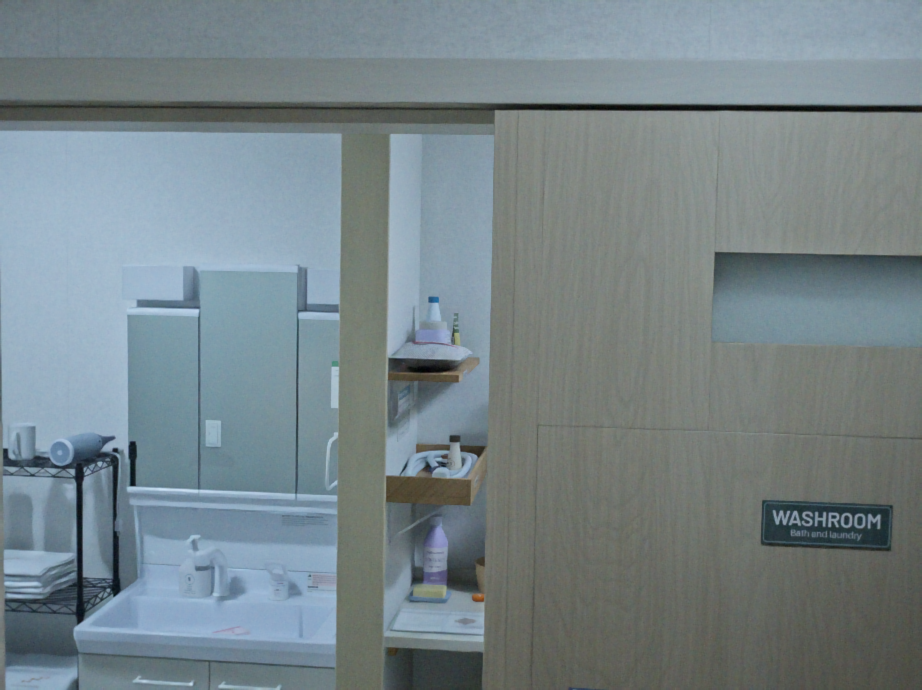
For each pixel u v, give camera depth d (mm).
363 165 2940
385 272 2955
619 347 1575
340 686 3054
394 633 3090
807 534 1565
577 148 1560
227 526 3658
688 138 1543
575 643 1613
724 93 1524
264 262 3601
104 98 1616
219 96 1598
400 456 3284
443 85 1563
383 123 1625
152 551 3690
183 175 3607
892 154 1516
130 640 3217
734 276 1563
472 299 3539
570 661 1616
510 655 1625
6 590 3463
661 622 1598
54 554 3665
